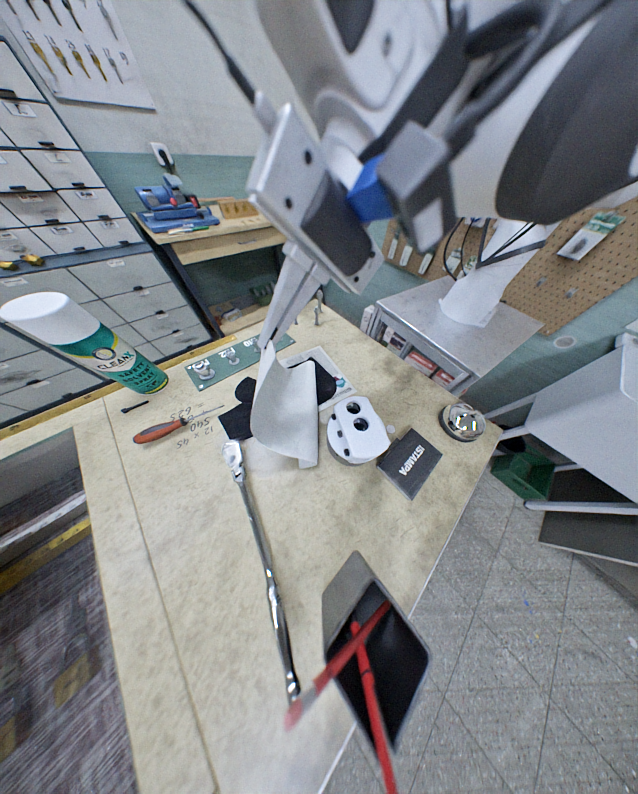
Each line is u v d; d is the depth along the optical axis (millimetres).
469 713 685
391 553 247
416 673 143
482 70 116
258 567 230
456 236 959
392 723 131
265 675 186
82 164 771
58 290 876
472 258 922
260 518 258
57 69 712
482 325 568
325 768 161
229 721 170
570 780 626
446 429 348
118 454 292
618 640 818
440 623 807
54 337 221
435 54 89
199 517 254
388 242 1228
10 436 295
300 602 216
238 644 196
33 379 1012
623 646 809
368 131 108
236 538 244
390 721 133
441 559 931
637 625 849
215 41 83
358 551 241
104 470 278
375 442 241
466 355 489
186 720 169
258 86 1058
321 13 78
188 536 242
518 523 1047
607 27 81
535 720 687
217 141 1088
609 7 81
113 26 727
